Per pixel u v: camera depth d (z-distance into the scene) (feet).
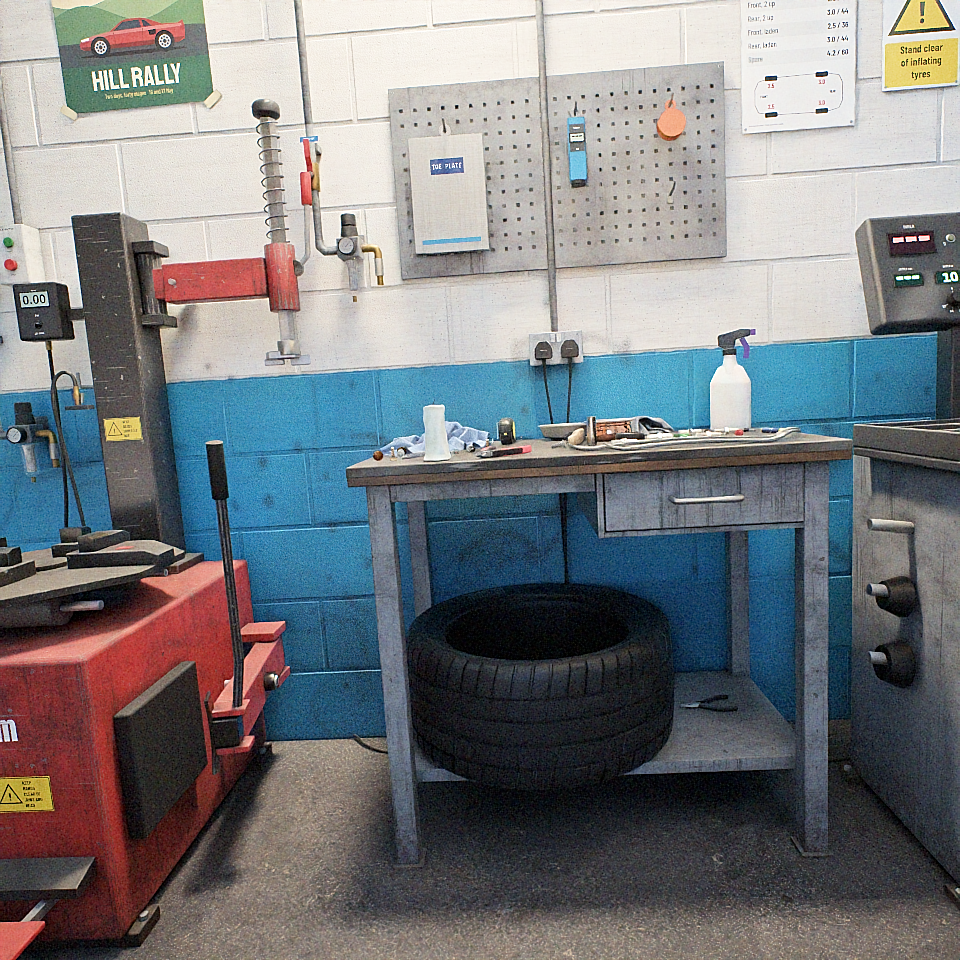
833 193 6.127
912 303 5.054
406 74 6.136
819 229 6.173
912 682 4.786
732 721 5.519
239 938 4.416
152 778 4.544
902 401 6.340
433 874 4.905
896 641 4.837
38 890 4.068
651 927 4.300
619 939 4.221
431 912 4.540
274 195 5.910
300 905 4.678
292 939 4.381
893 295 5.073
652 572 6.641
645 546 6.612
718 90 5.991
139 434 6.056
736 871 4.748
